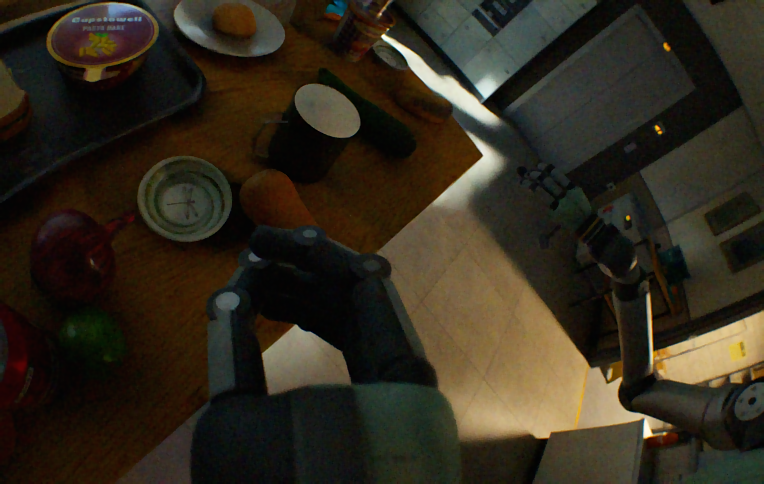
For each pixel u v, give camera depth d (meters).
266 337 0.295
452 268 1.963
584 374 2.443
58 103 0.233
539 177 0.542
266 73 0.438
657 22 2.172
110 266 0.196
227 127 0.363
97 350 0.162
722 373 3.141
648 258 2.588
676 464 1.061
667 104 2.522
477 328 1.874
